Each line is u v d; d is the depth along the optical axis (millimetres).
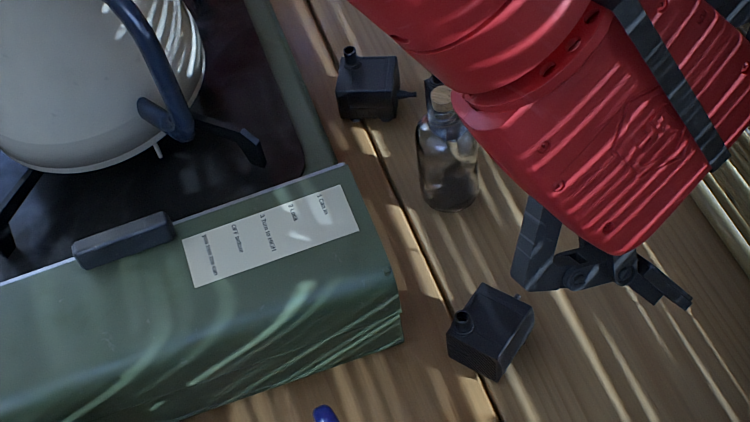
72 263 569
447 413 569
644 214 395
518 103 355
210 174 618
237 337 531
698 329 565
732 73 376
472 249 627
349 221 543
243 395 587
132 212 615
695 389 545
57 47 527
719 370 548
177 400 568
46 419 543
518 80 357
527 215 416
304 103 640
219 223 563
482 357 553
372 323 557
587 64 354
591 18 350
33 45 524
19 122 569
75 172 595
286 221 553
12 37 521
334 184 560
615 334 574
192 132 523
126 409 560
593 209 387
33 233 623
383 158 686
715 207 591
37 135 573
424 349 595
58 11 514
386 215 657
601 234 395
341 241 537
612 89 361
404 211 665
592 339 575
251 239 551
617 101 364
